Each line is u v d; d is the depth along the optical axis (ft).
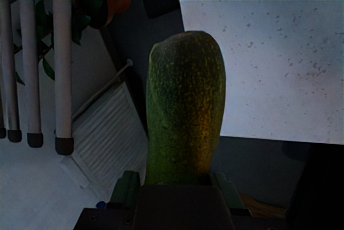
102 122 4.165
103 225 0.324
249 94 0.881
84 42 3.893
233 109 0.973
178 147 0.351
